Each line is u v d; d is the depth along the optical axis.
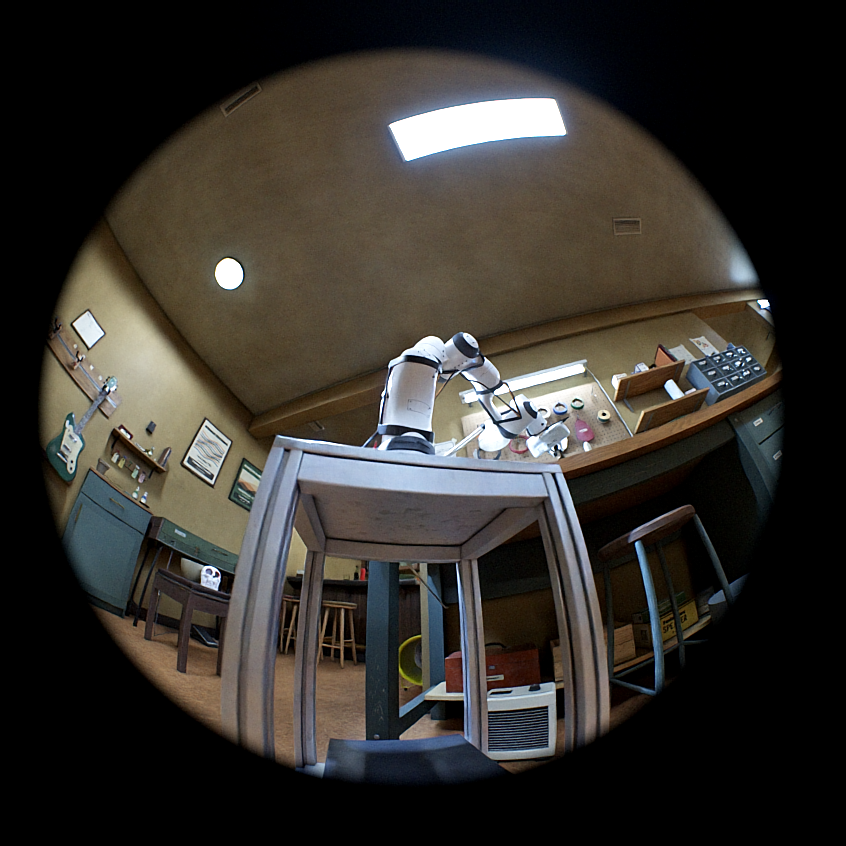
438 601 1.025
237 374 2.513
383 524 0.469
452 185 1.344
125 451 1.315
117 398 1.289
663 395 1.263
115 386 1.285
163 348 1.828
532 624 0.865
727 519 0.490
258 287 1.842
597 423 1.360
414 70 0.650
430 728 0.537
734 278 1.232
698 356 1.264
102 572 0.675
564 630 0.211
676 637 0.365
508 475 0.328
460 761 0.153
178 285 1.664
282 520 0.232
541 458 1.380
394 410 0.577
